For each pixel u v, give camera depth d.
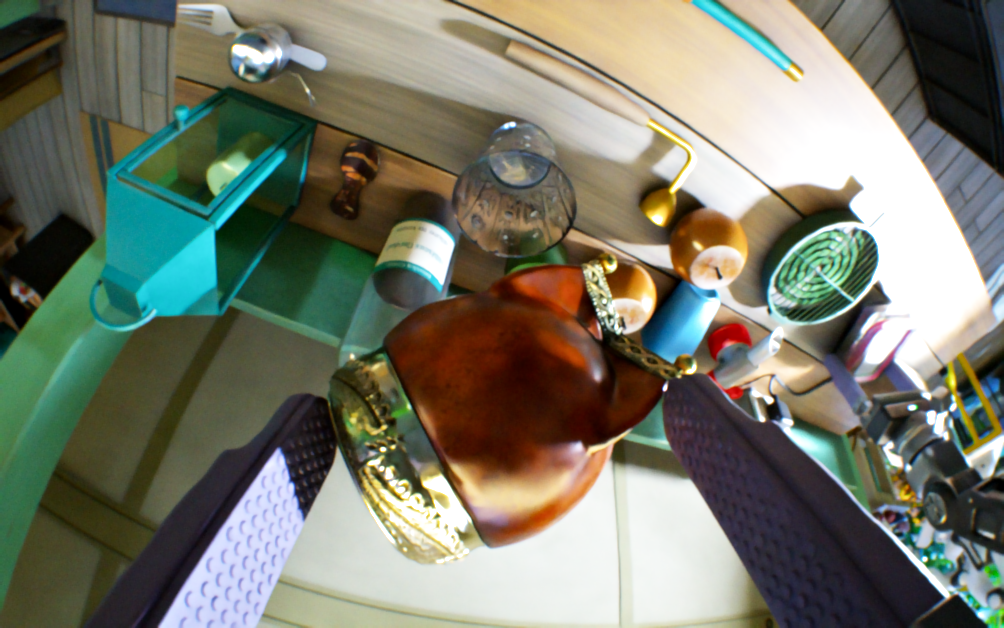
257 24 0.274
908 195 0.326
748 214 0.383
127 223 0.208
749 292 0.460
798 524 0.057
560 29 0.280
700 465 0.097
